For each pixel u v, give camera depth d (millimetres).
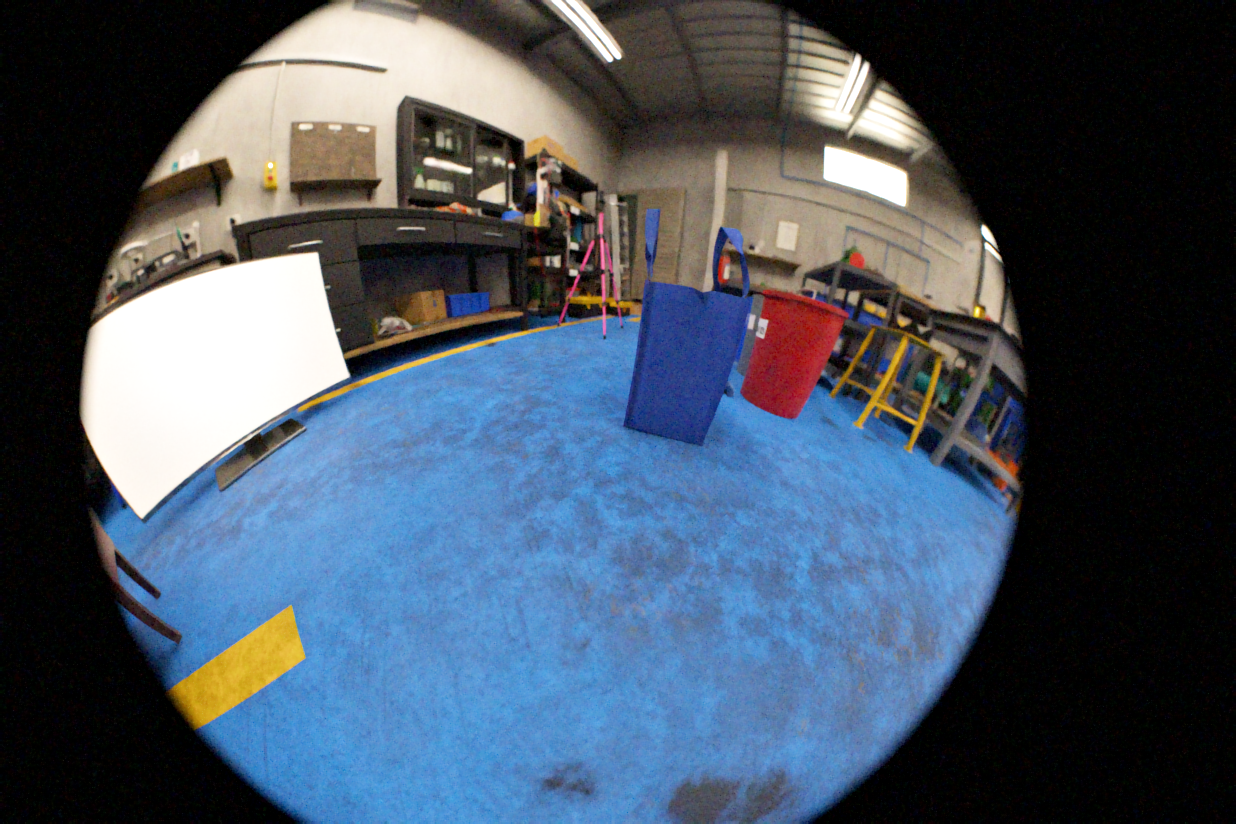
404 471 476
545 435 607
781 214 1890
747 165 1786
